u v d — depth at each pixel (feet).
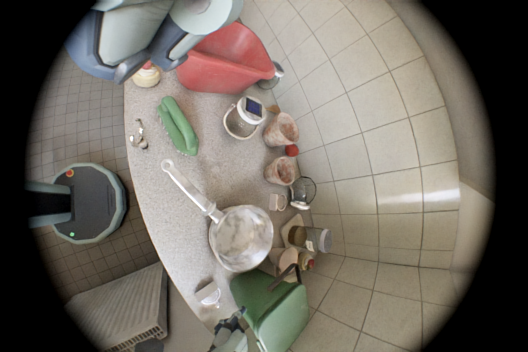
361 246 1.368
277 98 1.858
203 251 0.933
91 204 1.448
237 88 1.258
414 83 0.617
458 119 0.391
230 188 1.195
